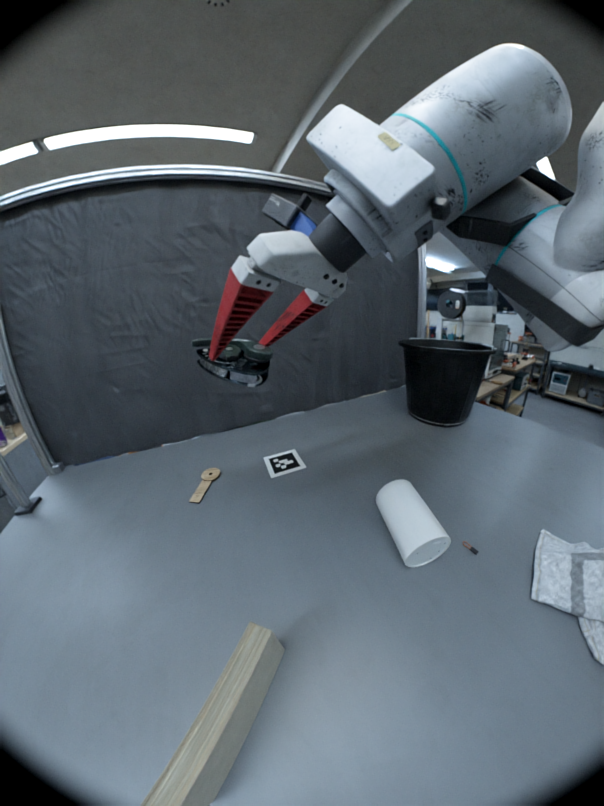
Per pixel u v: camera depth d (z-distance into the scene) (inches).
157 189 15.40
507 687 3.32
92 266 15.03
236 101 21.01
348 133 3.32
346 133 3.34
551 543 8.53
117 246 15.79
